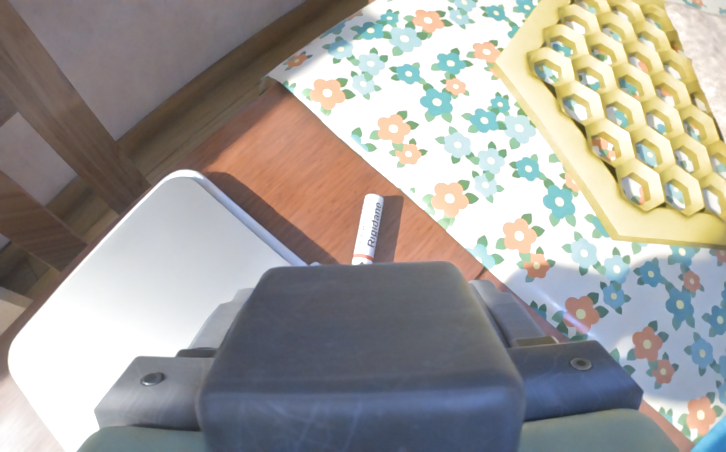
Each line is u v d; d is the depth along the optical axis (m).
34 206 0.247
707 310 0.238
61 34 0.722
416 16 0.309
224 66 1.177
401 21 0.306
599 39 0.312
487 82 0.295
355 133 0.271
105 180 0.280
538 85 0.285
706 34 0.310
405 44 0.299
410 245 0.246
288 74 0.282
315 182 0.258
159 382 0.073
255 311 0.053
